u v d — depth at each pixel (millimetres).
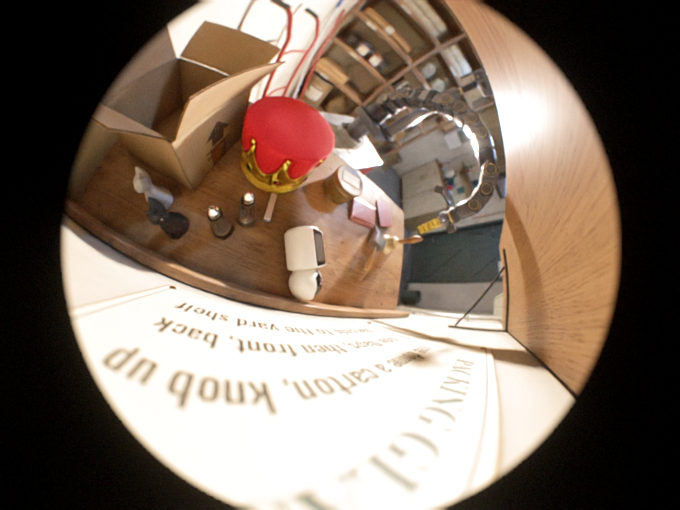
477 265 1545
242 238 263
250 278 264
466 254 1730
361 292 453
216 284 172
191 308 83
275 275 299
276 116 189
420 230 410
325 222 402
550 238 50
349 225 458
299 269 261
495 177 218
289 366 69
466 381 54
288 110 206
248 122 160
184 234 185
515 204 128
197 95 50
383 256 550
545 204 51
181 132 83
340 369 79
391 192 2399
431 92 265
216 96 81
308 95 1234
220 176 236
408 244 2525
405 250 2417
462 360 89
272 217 310
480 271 1495
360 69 1043
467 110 214
